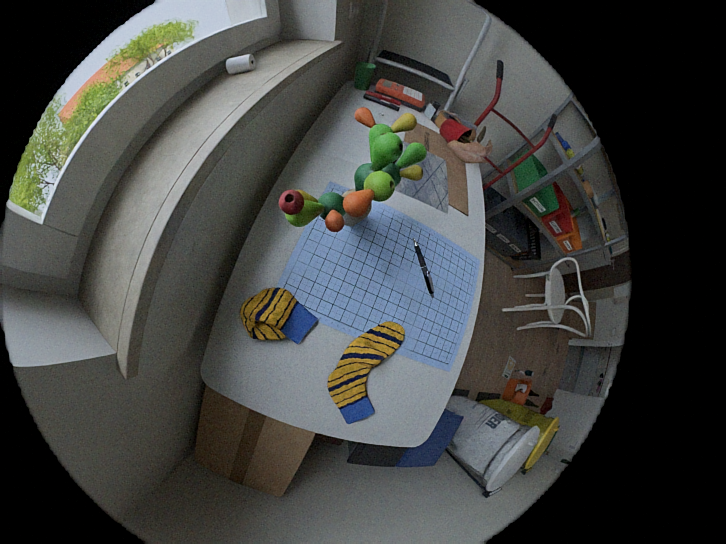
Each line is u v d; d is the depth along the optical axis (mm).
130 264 156
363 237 347
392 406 295
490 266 1089
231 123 188
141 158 187
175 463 269
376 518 251
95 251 161
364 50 456
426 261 339
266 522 203
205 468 333
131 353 145
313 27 227
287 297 312
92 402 83
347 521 245
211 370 309
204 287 329
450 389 295
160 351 231
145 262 156
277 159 412
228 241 363
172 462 255
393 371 308
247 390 303
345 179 372
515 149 497
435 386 298
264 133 302
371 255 341
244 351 316
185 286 269
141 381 185
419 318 321
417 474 491
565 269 665
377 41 321
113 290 151
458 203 362
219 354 315
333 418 293
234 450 341
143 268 155
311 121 484
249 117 206
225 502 232
